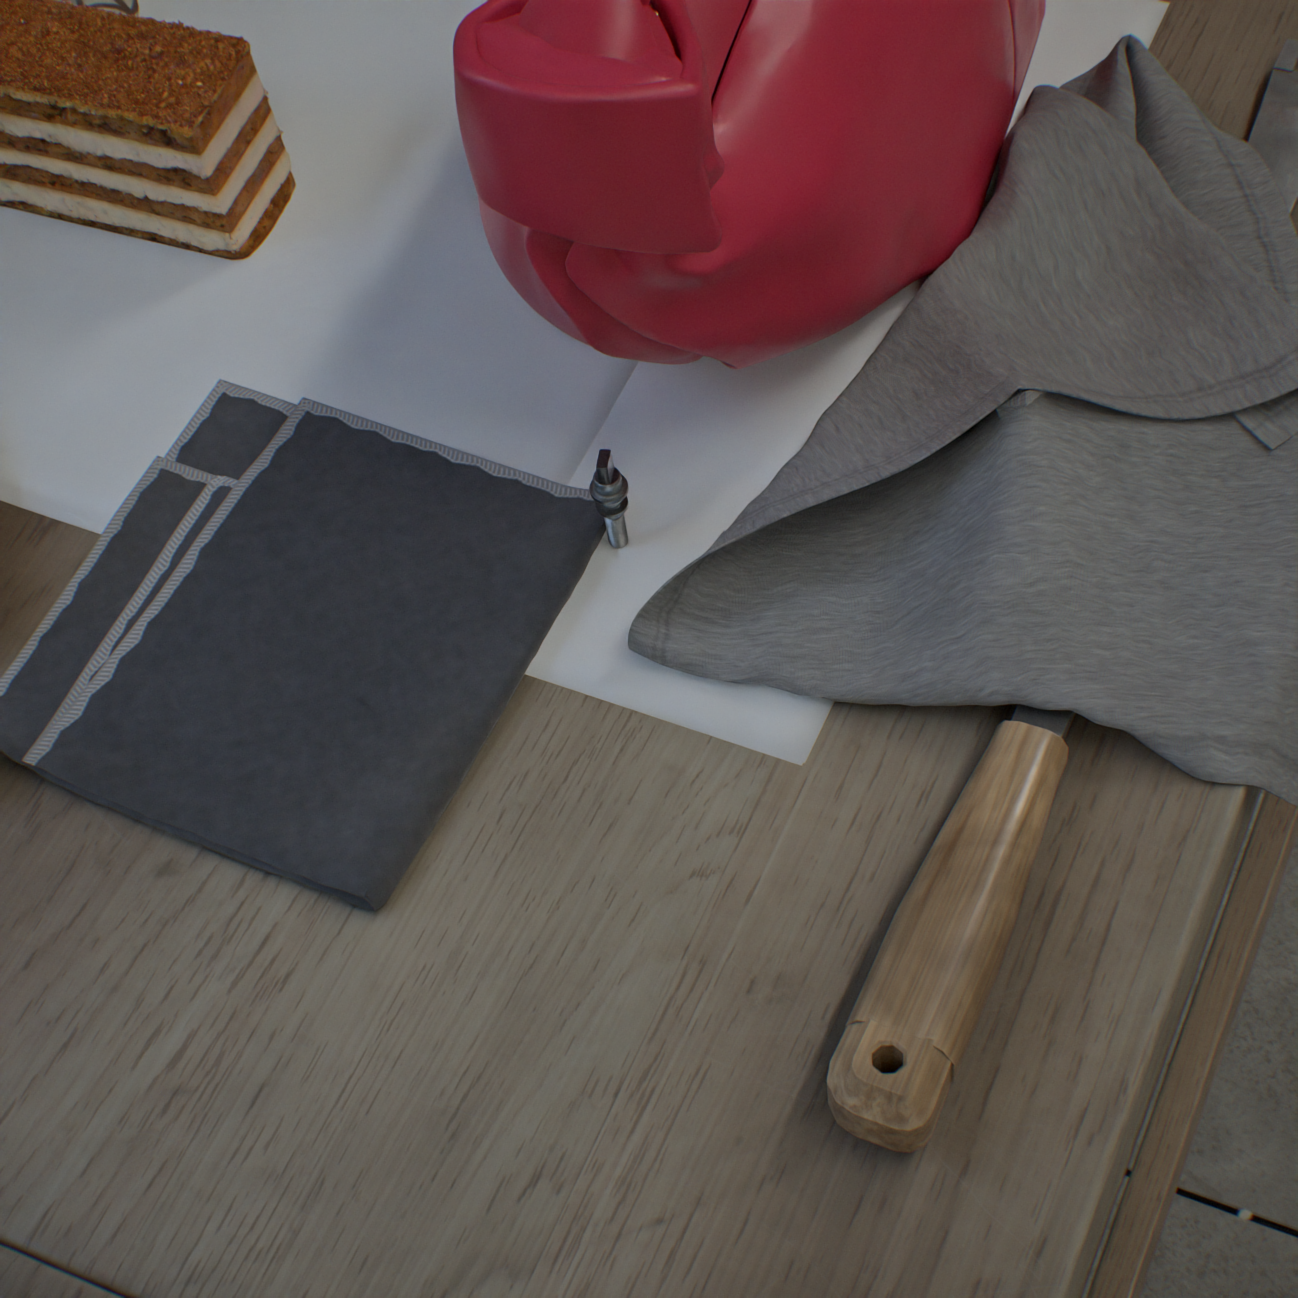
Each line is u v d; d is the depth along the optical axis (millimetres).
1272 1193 1480
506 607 709
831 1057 626
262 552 732
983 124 758
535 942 654
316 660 709
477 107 593
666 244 621
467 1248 607
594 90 581
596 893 660
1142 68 787
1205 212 769
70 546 748
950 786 668
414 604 715
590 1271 601
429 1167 621
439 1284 603
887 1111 592
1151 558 688
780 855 661
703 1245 601
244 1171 626
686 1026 635
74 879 681
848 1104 596
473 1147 623
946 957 611
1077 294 755
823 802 669
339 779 684
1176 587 686
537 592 710
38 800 697
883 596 699
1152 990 627
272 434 762
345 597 719
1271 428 720
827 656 687
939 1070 598
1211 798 657
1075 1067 618
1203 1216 1476
